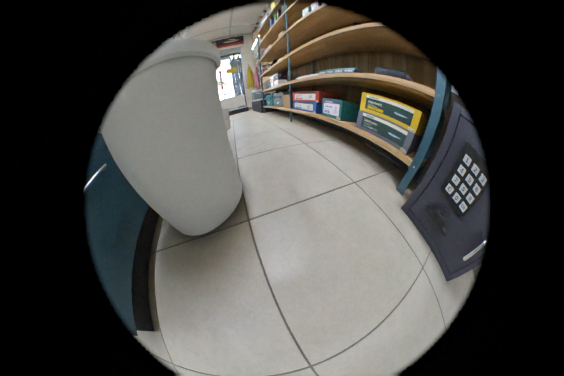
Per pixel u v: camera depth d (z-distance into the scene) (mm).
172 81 52
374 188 387
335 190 383
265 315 168
